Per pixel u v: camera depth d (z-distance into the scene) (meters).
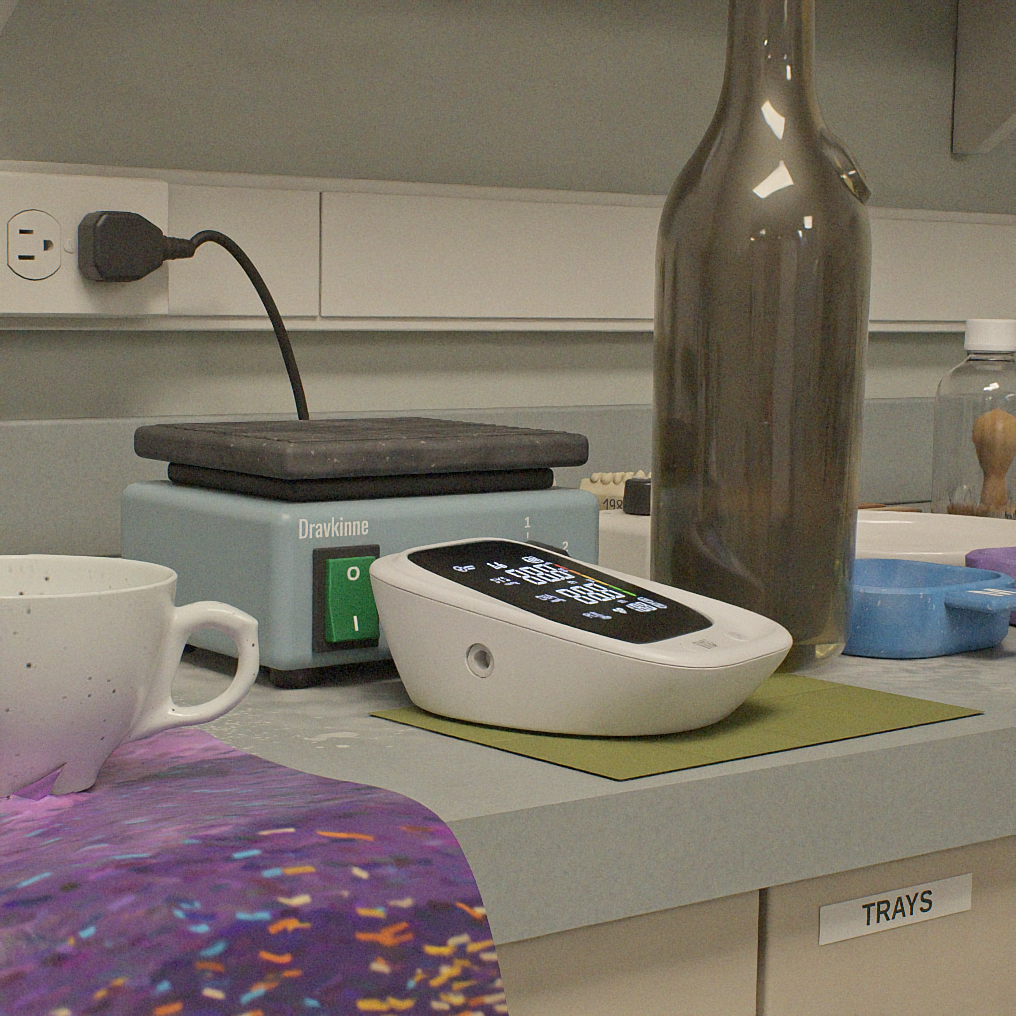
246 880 0.544
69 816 0.581
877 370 1.532
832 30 1.475
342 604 0.776
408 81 1.267
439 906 0.569
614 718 0.694
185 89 1.179
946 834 0.723
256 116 1.208
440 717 0.734
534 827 0.613
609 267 1.335
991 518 1.205
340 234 1.213
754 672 0.710
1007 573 0.961
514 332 1.332
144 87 1.164
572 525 0.846
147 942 0.518
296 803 0.592
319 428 0.847
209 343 1.203
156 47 1.166
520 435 0.837
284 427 0.849
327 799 0.597
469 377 1.314
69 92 1.138
